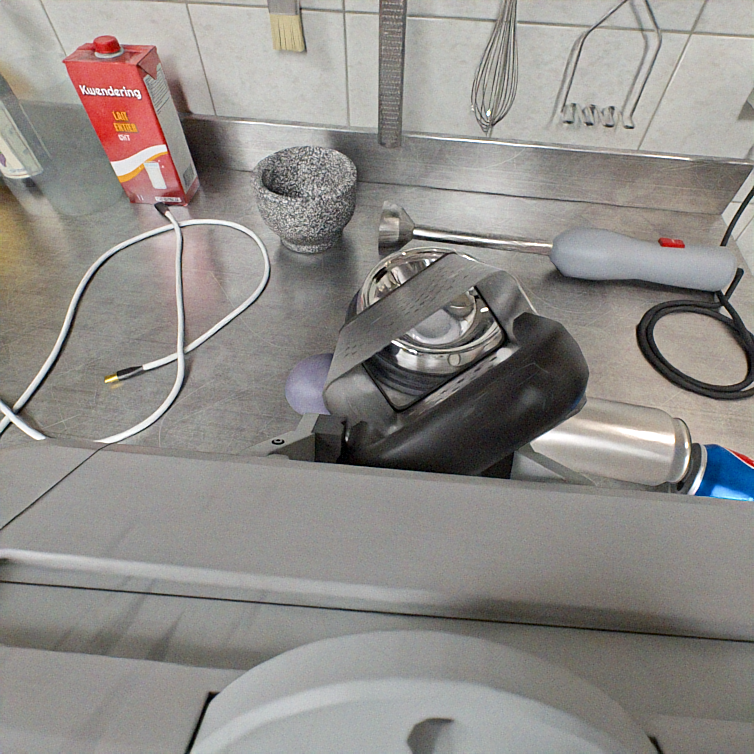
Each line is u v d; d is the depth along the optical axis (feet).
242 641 0.212
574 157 2.083
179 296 1.792
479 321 1.683
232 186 2.301
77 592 0.232
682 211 2.211
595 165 2.096
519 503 0.317
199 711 0.173
